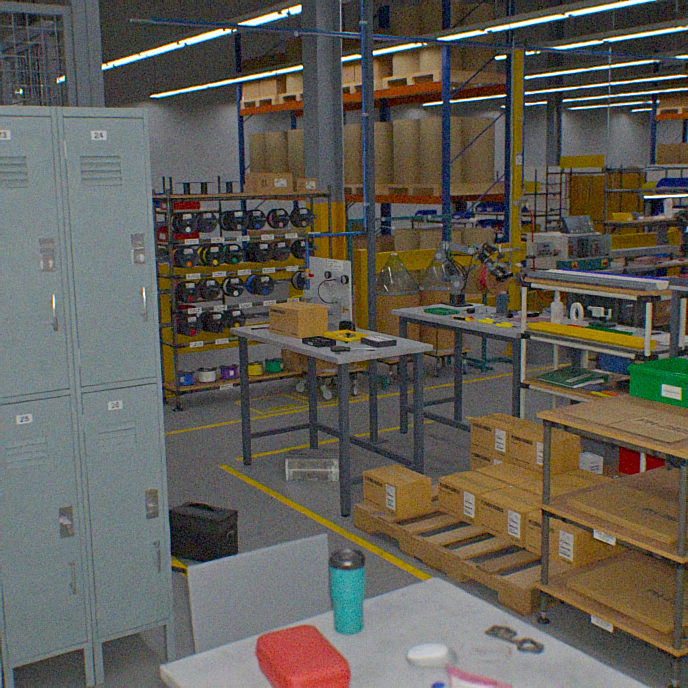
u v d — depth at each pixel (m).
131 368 3.267
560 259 8.949
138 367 3.281
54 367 3.121
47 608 3.220
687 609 3.428
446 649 2.007
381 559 4.402
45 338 3.091
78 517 3.241
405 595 2.331
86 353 3.173
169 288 7.632
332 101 8.318
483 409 7.127
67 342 3.133
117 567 3.339
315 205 8.325
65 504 3.205
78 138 3.062
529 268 9.373
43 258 3.045
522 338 5.319
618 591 3.584
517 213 9.017
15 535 3.126
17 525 3.125
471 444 5.145
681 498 3.127
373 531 4.690
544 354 8.738
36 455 3.129
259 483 5.514
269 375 7.675
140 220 3.213
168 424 6.861
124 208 3.177
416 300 7.940
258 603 2.418
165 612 3.467
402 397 6.461
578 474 4.670
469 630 2.148
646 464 5.013
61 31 3.483
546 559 3.709
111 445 3.274
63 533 3.206
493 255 9.486
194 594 2.327
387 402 7.397
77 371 3.165
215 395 7.737
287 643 1.950
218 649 2.083
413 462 5.214
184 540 4.424
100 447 3.253
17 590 3.155
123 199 3.171
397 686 1.920
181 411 7.232
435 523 4.507
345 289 5.630
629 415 3.525
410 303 7.886
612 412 3.573
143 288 3.207
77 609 3.279
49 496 3.171
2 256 2.983
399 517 4.578
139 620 3.414
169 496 5.320
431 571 4.260
